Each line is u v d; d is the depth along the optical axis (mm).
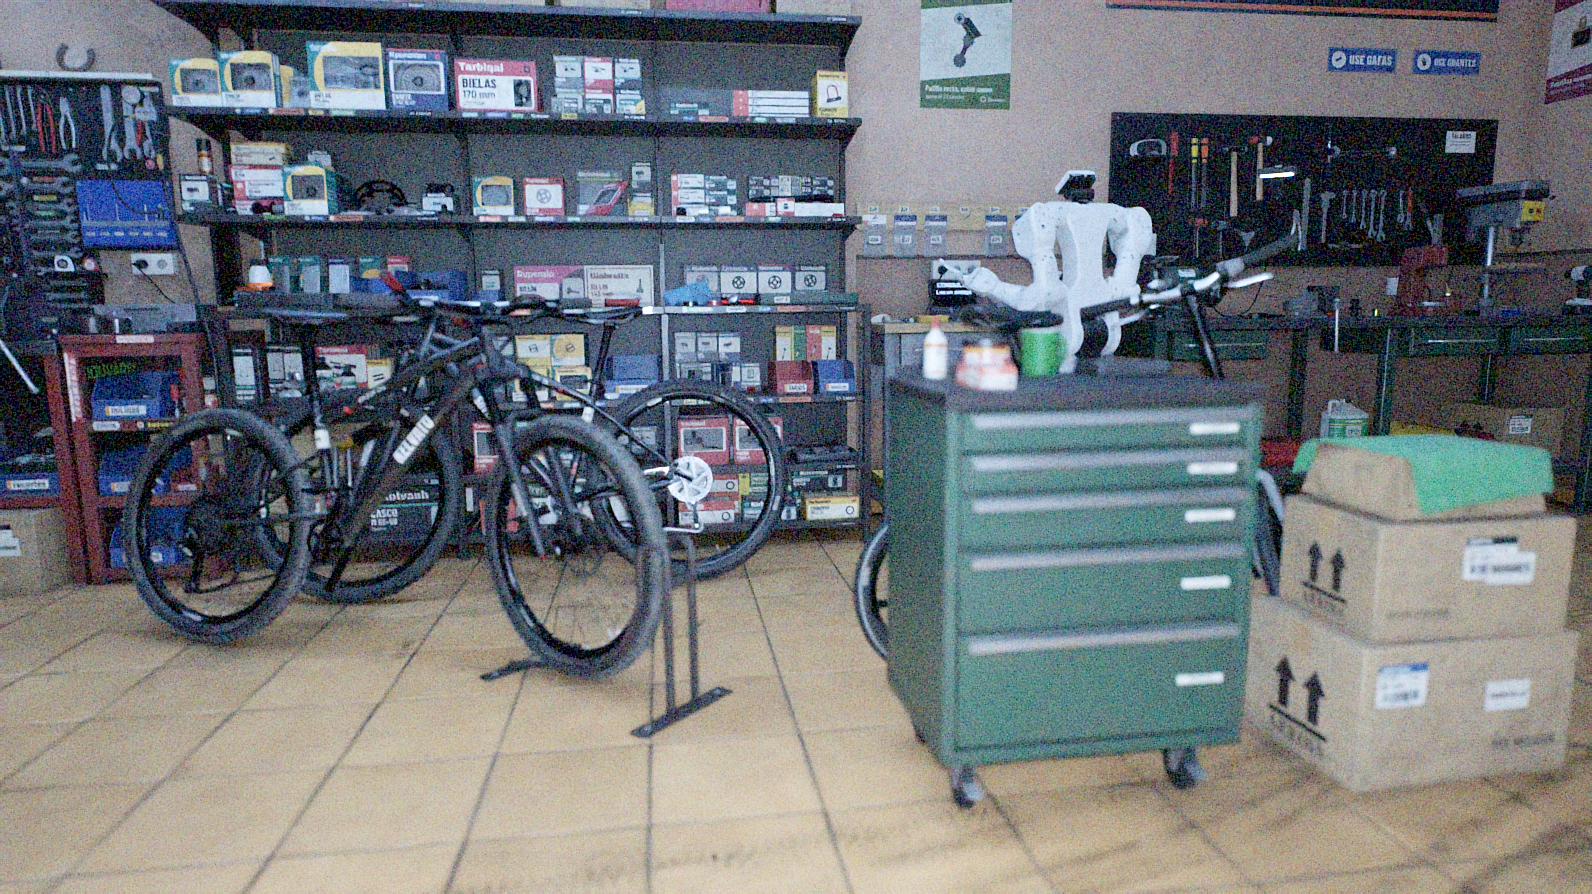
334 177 3605
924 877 1598
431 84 3584
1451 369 4705
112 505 3322
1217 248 4412
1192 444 1852
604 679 2462
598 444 2287
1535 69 4525
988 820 1773
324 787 1920
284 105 3577
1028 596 1683
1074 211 3449
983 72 4148
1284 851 1663
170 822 1794
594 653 2407
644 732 2139
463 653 2658
